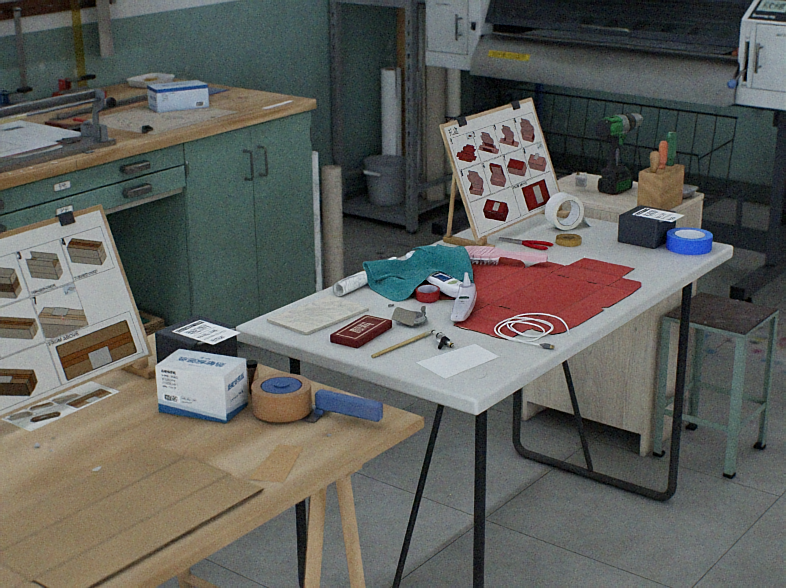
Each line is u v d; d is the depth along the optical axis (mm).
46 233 2352
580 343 2714
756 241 5040
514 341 2697
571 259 3207
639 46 4981
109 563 1816
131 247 4463
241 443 2189
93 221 2434
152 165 4056
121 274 2462
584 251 3267
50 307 2332
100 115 4384
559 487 3606
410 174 5799
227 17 5336
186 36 5174
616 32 4965
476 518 2651
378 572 3201
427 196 6128
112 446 2182
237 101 4583
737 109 6250
